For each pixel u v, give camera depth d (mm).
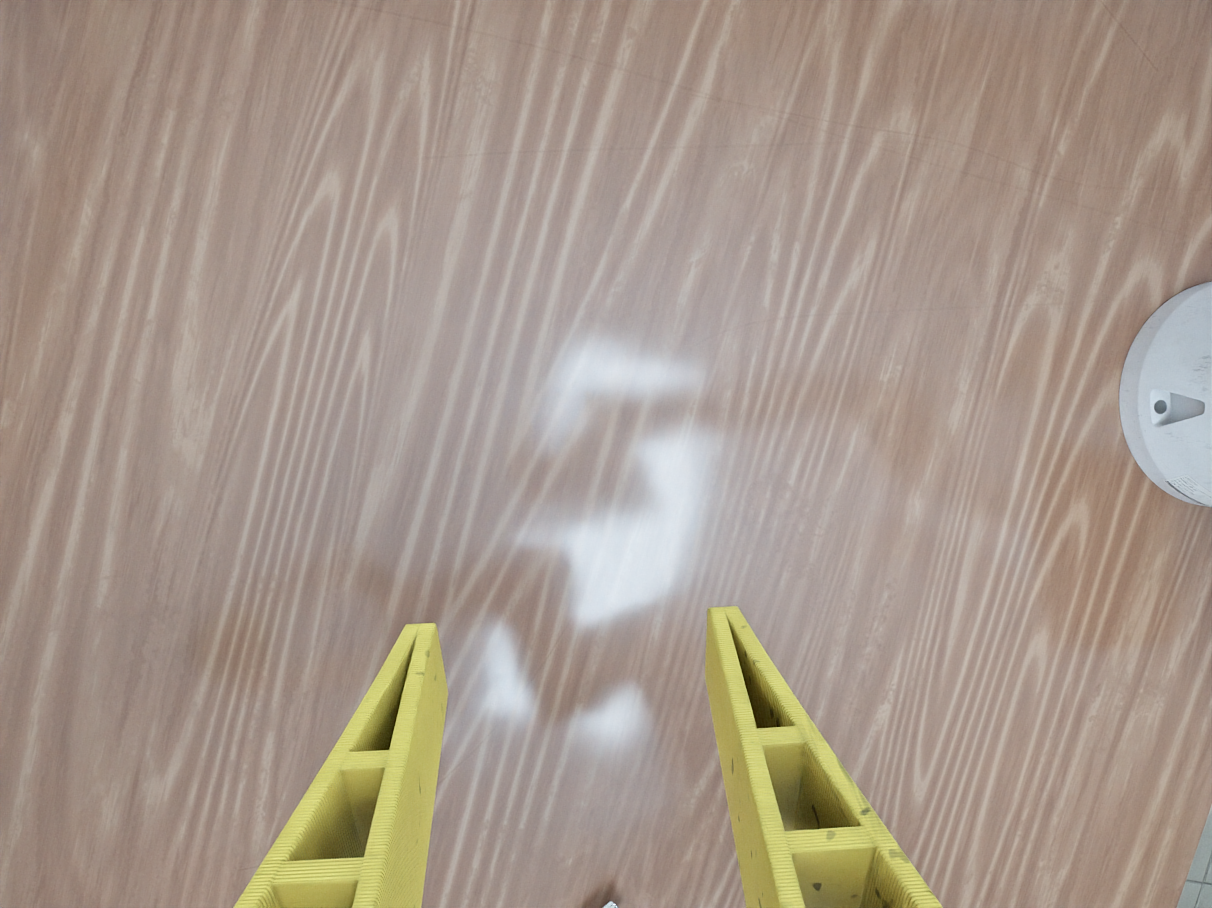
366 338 528
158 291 517
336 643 543
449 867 561
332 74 514
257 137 514
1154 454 551
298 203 519
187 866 548
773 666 107
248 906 79
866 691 572
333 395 530
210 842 548
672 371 544
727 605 560
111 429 521
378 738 104
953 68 542
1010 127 548
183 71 507
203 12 505
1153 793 595
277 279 521
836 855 84
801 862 84
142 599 531
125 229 512
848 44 535
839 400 554
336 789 94
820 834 85
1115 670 585
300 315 524
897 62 539
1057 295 559
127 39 503
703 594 558
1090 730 587
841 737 574
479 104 522
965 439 563
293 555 536
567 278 535
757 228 541
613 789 565
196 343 521
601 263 535
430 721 110
